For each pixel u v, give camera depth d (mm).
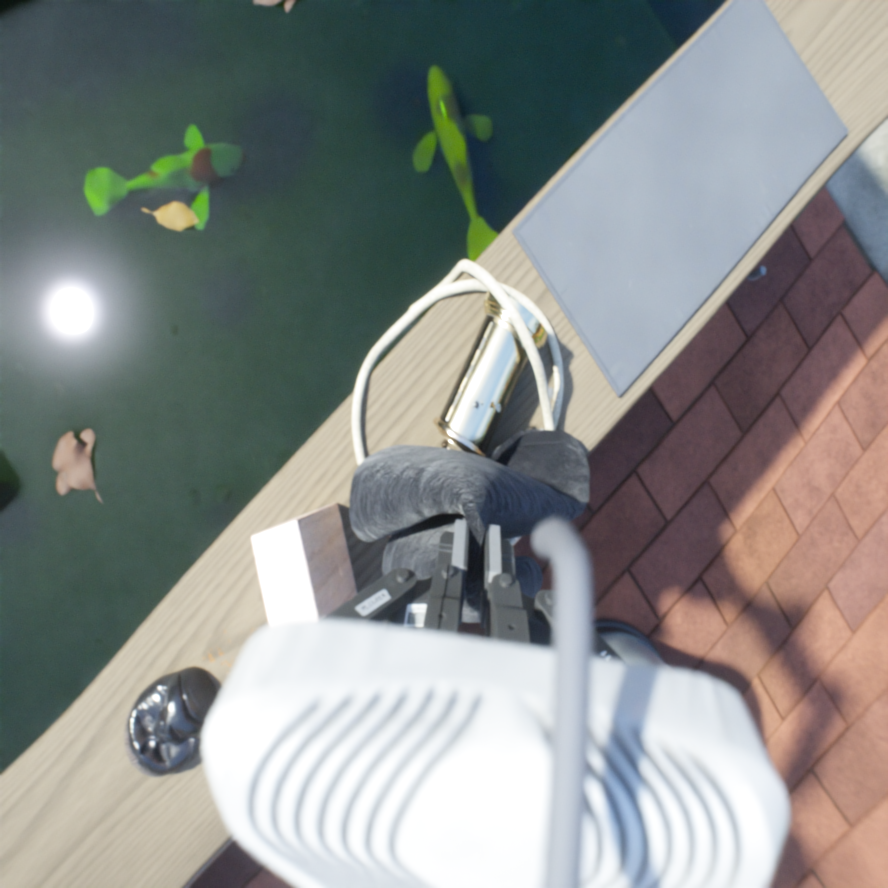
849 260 1055
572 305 473
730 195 477
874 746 1037
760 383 1045
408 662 81
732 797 71
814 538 1042
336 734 73
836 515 1044
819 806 1031
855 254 1056
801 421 1045
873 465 1048
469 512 257
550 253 473
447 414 433
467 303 476
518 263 477
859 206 1057
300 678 77
